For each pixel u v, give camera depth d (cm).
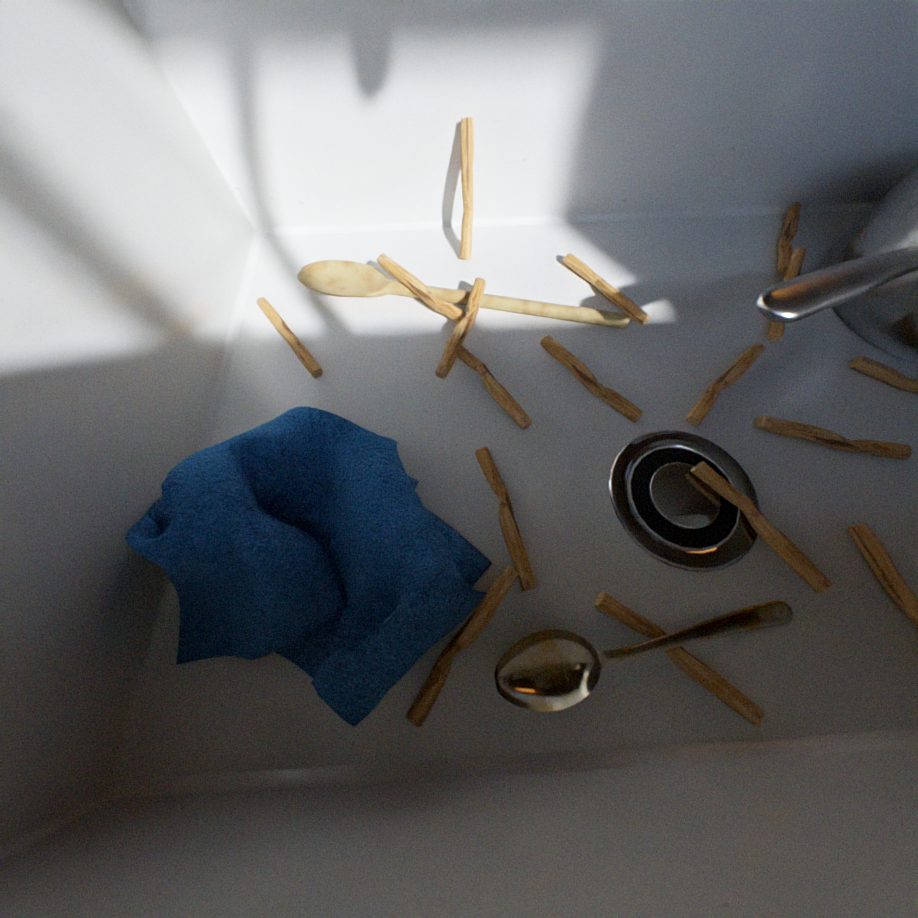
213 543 18.9
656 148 31.7
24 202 16.7
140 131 23.3
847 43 26.2
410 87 27.1
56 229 18.0
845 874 11.4
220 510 18.7
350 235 36.3
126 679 20.2
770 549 23.9
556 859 12.7
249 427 27.8
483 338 31.0
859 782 16.3
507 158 31.8
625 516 24.7
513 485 25.8
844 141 31.9
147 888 12.5
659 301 32.5
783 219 36.8
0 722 14.8
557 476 26.0
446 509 25.1
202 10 23.2
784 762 18.5
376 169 32.0
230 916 11.1
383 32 24.5
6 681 15.1
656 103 28.8
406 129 29.5
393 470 22.0
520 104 28.4
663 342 30.7
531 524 24.7
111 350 20.5
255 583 19.9
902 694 20.7
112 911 11.6
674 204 36.3
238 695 20.9
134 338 22.0
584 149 31.4
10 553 15.5
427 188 33.7
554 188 34.3
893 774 16.8
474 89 27.4
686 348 30.5
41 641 16.4
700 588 23.0
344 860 13.3
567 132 30.2
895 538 24.1
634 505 25.1
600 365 29.8
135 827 16.1
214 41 24.4
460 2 23.4
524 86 27.4
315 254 35.3
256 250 35.4
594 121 29.6
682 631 21.1
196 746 20.0
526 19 24.3
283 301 32.9
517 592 23.0
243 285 33.3
